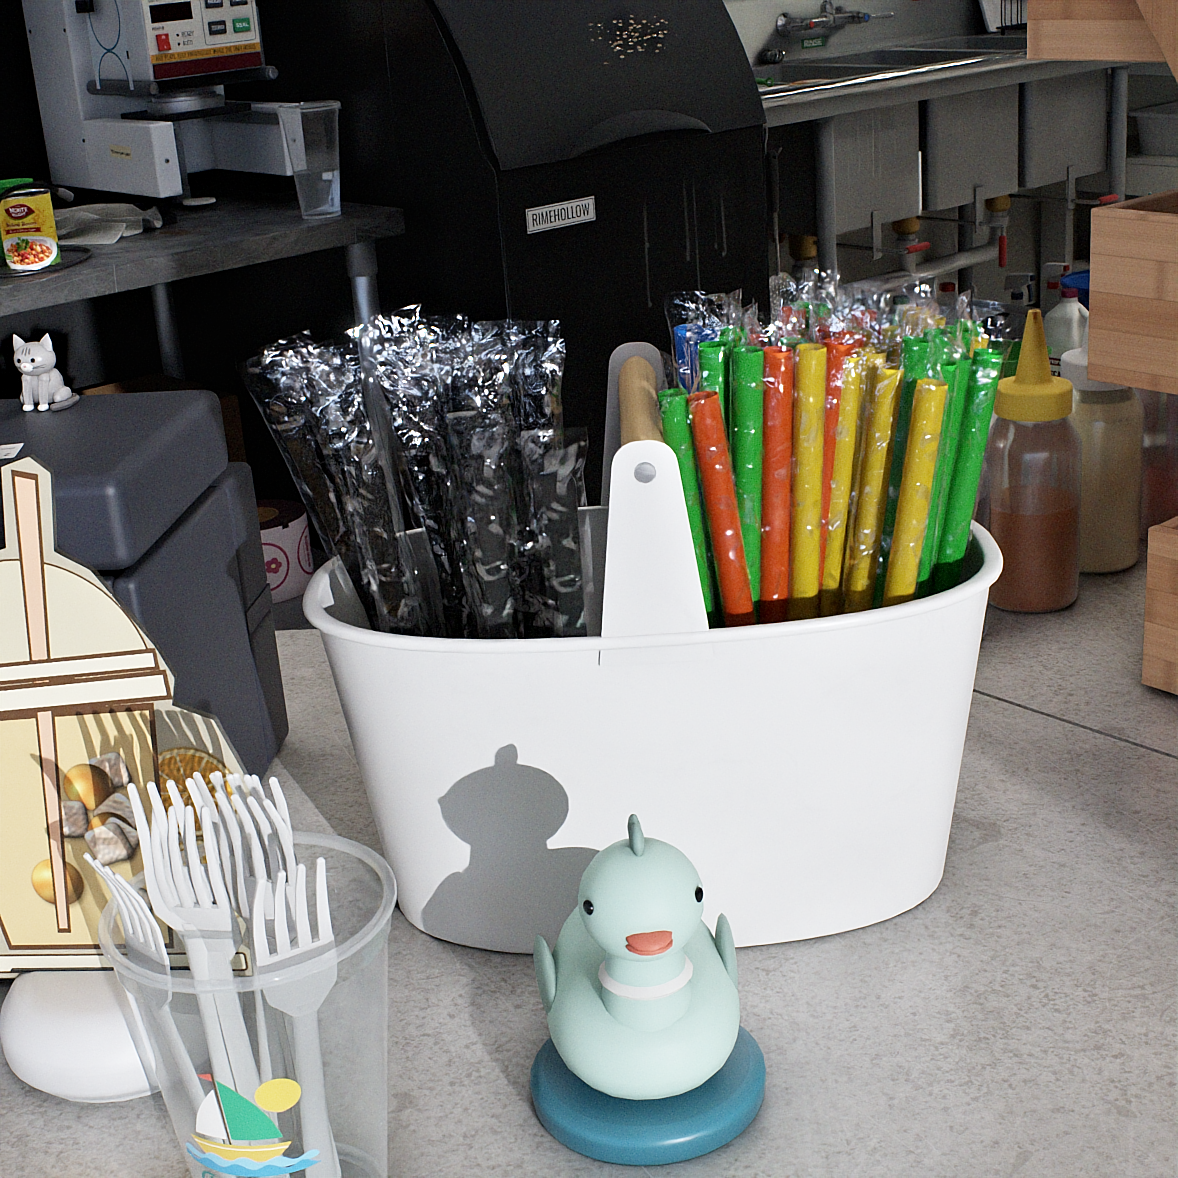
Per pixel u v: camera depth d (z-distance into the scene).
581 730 0.687
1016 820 0.815
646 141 2.736
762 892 0.720
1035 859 0.781
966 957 0.713
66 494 0.730
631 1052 0.595
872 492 0.695
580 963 0.627
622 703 0.682
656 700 0.681
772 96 3.448
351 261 2.746
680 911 0.576
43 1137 0.646
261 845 0.563
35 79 2.937
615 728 0.686
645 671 0.676
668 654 0.671
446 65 2.592
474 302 2.707
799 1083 0.645
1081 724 0.903
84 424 0.807
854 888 0.727
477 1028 0.693
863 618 0.670
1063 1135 0.605
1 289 2.339
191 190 3.121
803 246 4.016
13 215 2.421
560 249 2.688
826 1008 0.688
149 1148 0.636
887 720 0.697
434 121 2.654
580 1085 0.631
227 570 0.858
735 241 2.925
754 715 0.685
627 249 2.775
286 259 3.101
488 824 0.713
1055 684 0.951
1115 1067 0.638
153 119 2.764
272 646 0.925
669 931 0.575
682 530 0.653
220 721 0.841
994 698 0.944
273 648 0.927
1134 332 0.875
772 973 0.714
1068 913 0.738
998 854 0.788
